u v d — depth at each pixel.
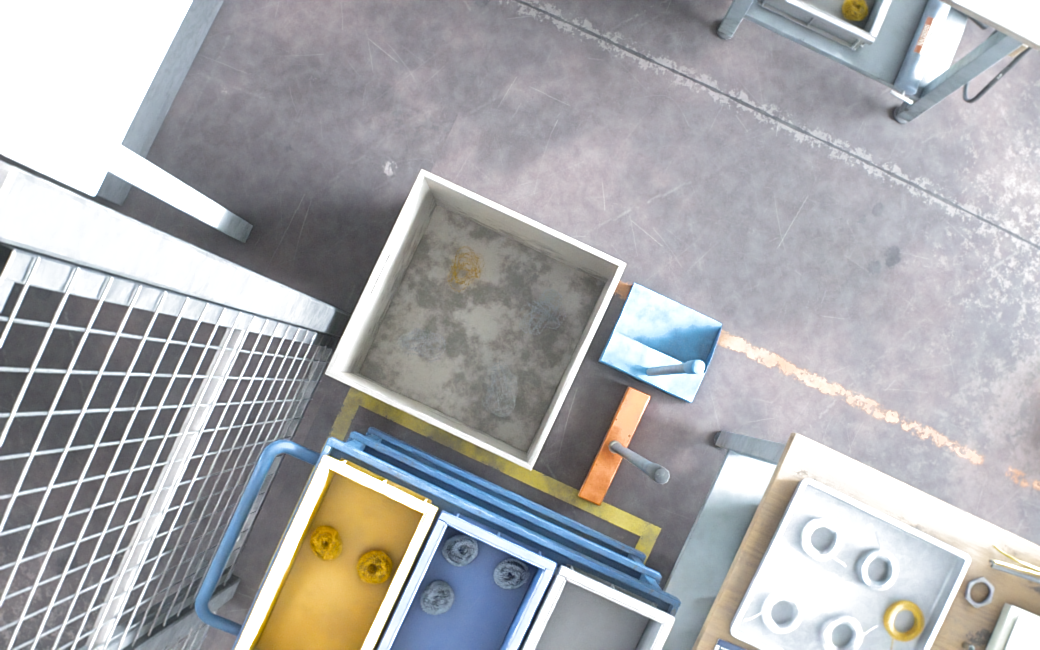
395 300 3.000
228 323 1.824
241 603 2.959
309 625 2.163
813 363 2.998
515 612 2.165
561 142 3.030
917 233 3.018
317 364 2.734
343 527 2.174
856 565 2.094
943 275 3.012
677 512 2.975
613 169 3.026
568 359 2.993
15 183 0.916
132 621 2.147
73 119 1.692
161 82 2.709
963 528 2.101
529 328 2.995
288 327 2.239
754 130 3.033
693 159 3.028
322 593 2.166
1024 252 3.016
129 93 1.844
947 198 3.024
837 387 2.995
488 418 2.983
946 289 3.010
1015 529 2.973
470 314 2.999
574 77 3.040
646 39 3.047
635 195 3.022
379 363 2.991
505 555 2.171
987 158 3.031
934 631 2.045
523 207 3.020
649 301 3.005
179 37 2.689
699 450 2.985
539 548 2.177
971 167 3.029
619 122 3.034
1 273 1.001
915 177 3.027
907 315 3.006
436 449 2.984
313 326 2.431
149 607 2.108
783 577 2.092
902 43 2.825
